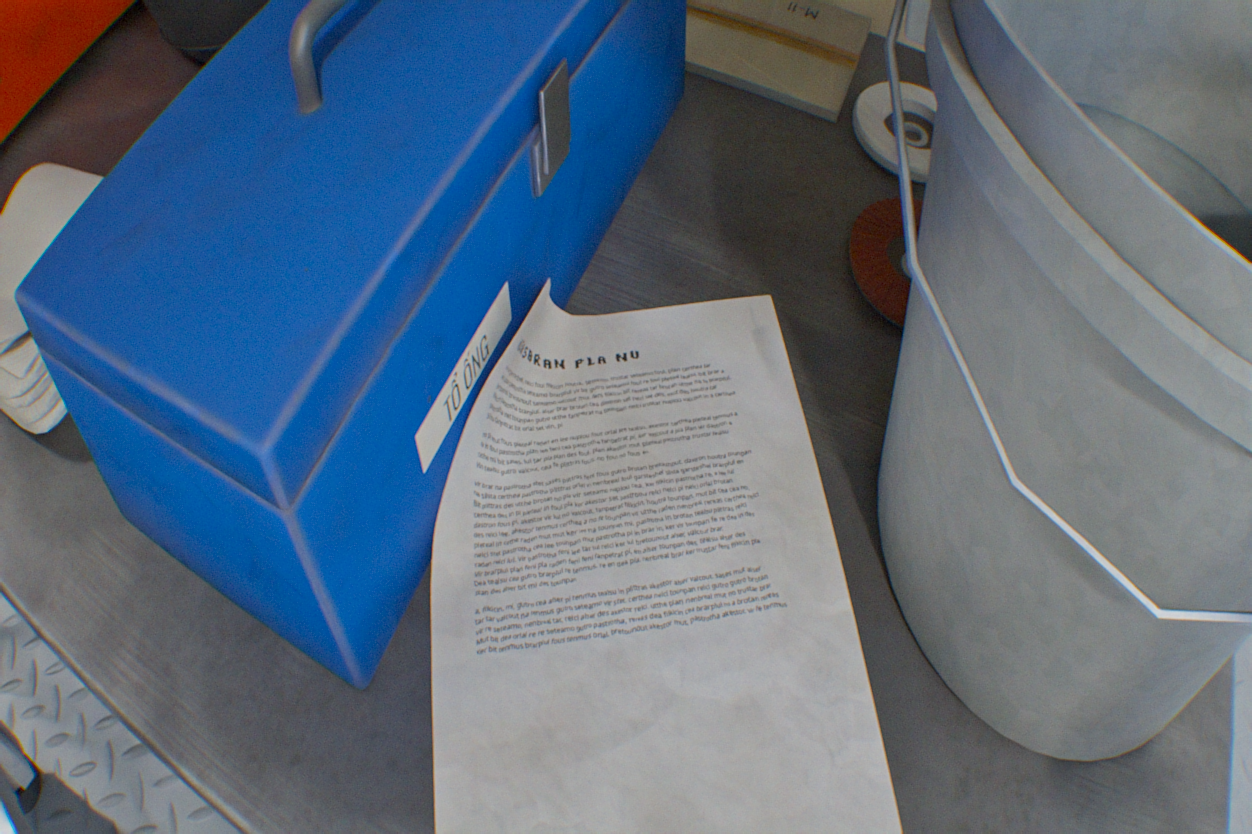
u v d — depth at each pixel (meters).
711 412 0.495
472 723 0.402
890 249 0.561
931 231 0.332
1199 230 0.191
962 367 0.288
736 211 0.585
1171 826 0.353
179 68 0.731
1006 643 0.347
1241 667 0.602
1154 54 0.373
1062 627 0.315
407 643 0.425
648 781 0.387
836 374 0.509
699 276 0.553
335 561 0.358
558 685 0.412
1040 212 0.235
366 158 0.379
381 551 0.394
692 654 0.419
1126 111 0.399
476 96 0.401
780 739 0.395
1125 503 0.260
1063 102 0.218
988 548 0.332
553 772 0.389
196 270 0.346
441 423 0.420
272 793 0.382
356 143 0.386
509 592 0.439
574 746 0.396
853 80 0.673
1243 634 0.290
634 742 0.397
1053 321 0.255
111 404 0.353
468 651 0.422
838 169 0.610
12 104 0.673
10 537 0.456
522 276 0.467
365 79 0.415
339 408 0.334
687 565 0.445
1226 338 0.200
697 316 0.534
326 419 0.327
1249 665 0.602
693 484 0.470
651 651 0.420
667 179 0.604
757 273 0.554
